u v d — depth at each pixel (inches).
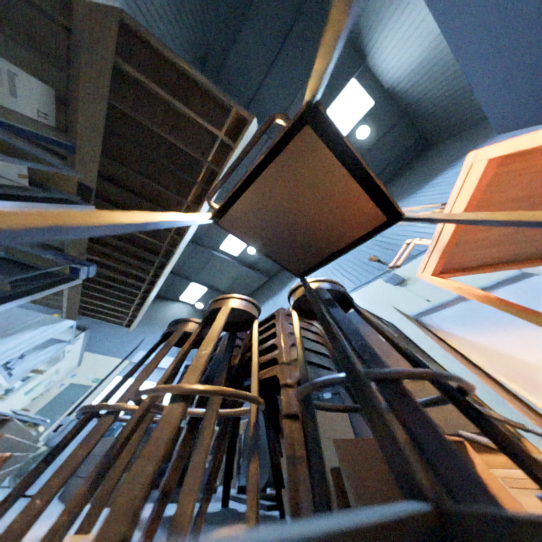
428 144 225.67
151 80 66.27
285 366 20.82
